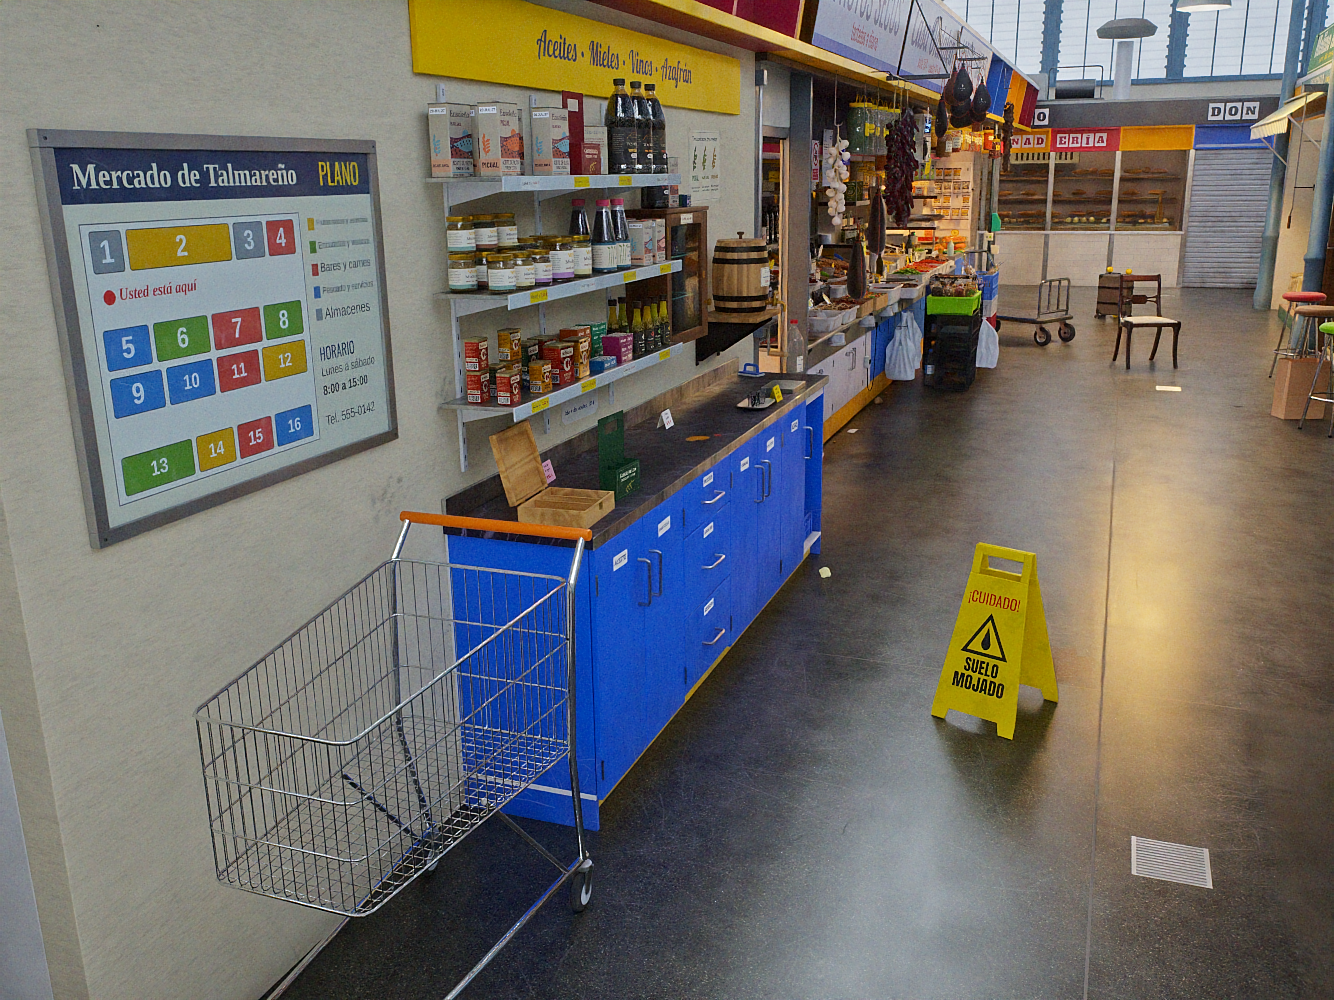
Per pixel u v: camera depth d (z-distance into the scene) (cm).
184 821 245.3
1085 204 2056.7
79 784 218.6
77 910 220.7
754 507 460.2
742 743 392.2
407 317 306.9
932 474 734.5
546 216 375.7
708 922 298.8
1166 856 324.5
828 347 798.5
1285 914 298.6
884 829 339.8
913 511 655.6
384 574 306.8
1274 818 342.5
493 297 308.0
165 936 242.9
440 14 305.6
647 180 387.7
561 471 386.5
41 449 204.7
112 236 213.4
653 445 421.5
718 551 421.1
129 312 218.6
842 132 954.4
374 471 298.7
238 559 254.1
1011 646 393.7
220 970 259.7
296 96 259.2
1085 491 690.8
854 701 422.0
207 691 248.5
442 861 327.2
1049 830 338.0
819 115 880.3
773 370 722.2
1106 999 269.1
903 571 557.9
